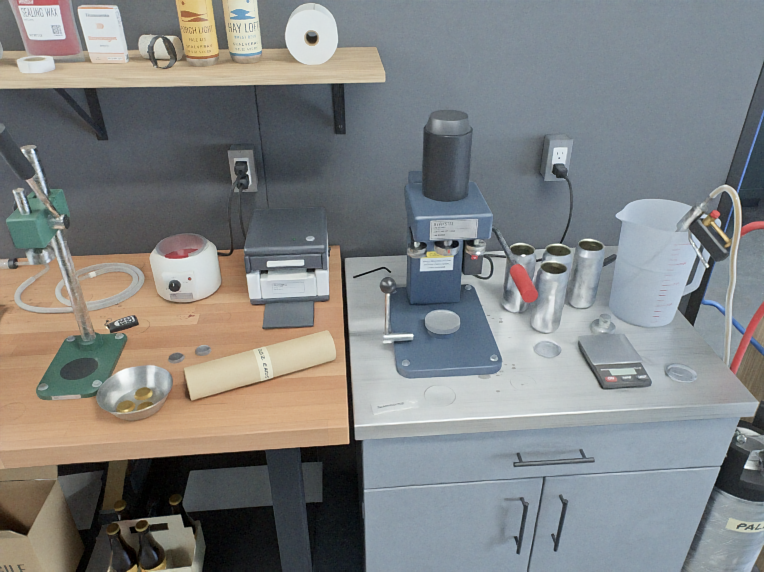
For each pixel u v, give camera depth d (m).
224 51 1.392
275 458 1.204
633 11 1.446
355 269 1.651
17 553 1.454
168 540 1.574
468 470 1.271
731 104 1.584
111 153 1.514
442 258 1.404
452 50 1.455
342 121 1.515
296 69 1.252
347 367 1.922
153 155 1.525
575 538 1.417
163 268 1.389
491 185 1.643
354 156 1.569
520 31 1.446
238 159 1.497
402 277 1.615
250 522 1.766
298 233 1.412
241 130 1.511
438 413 1.191
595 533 1.414
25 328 1.362
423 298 1.457
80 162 1.520
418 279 1.428
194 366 1.154
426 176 1.215
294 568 1.385
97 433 1.097
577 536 1.414
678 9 1.453
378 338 1.393
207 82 1.216
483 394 1.237
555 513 1.365
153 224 1.620
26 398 1.174
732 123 1.611
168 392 1.129
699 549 1.594
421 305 1.465
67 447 1.076
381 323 1.442
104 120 1.472
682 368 1.301
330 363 1.256
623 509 1.377
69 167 1.524
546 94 1.529
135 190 1.568
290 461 1.211
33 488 1.569
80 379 1.200
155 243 1.648
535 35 1.454
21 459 1.081
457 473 1.273
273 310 1.399
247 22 1.249
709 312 2.997
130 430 1.102
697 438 1.277
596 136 1.597
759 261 3.408
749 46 1.512
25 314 1.407
